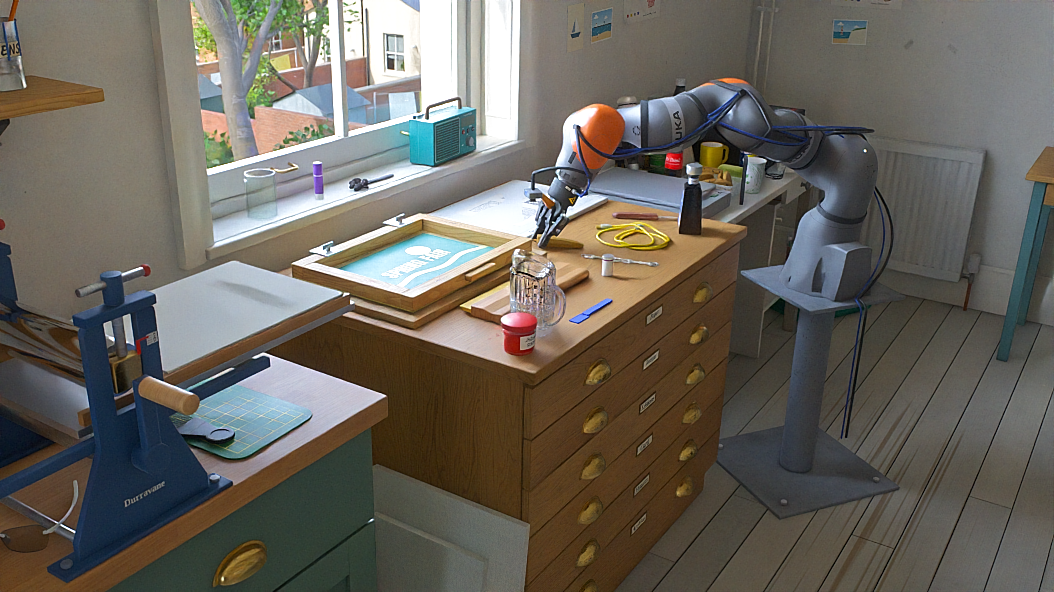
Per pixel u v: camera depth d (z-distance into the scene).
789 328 4.149
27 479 1.161
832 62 4.448
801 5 4.445
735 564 2.721
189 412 1.180
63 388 1.323
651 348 2.375
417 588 2.183
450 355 1.990
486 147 3.035
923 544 2.821
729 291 2.758
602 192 3.160
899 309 4.403
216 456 1.481
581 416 2.130
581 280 2.315
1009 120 4.134
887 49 4.306
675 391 2.575
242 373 1.414
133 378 1.239
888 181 4.378
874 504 3.000
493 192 2.925
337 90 2.648
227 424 1.562
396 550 2.195
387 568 2.221
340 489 1.648
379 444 2.202
